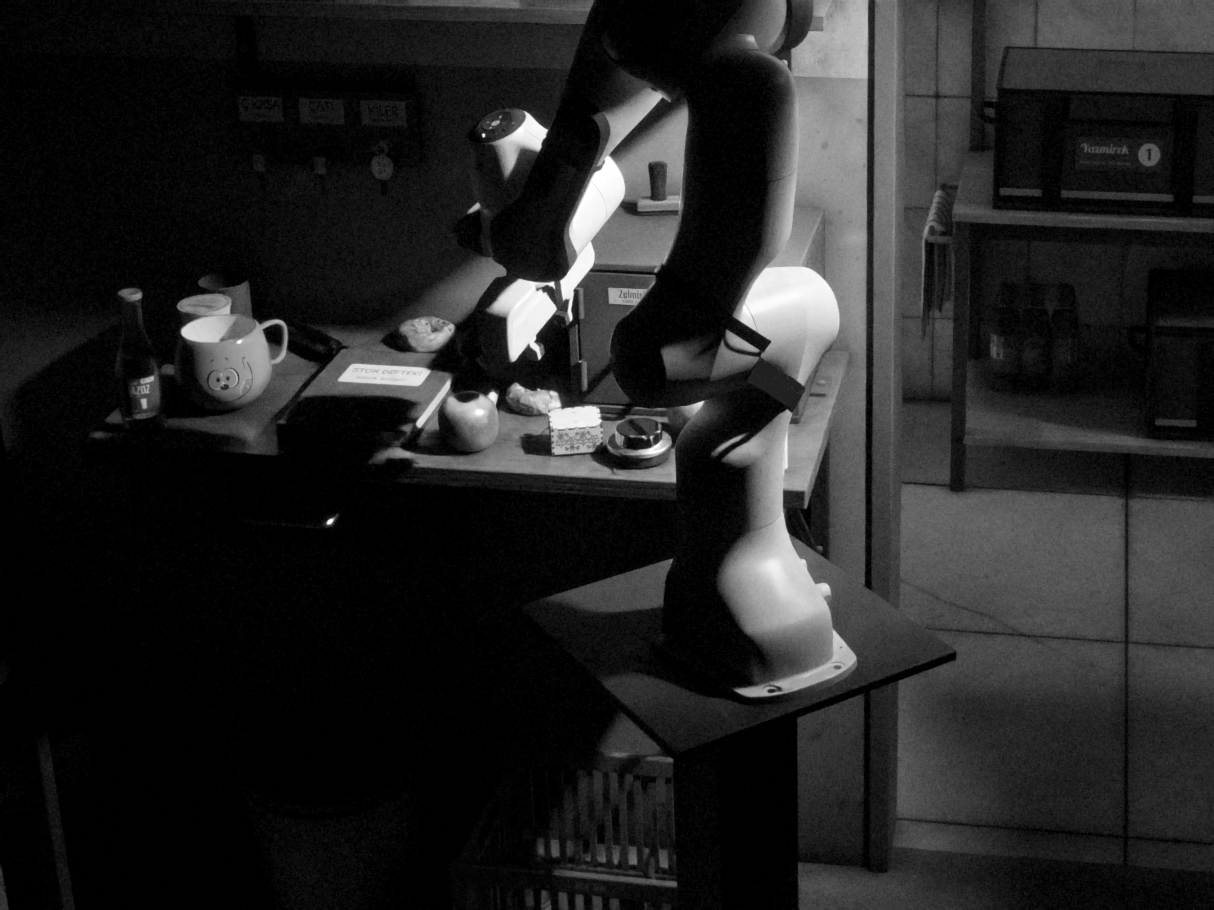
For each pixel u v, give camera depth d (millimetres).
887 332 2906
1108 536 4227
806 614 2117
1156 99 4092
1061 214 4195
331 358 2906
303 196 2992
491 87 2891
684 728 2042
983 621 3916
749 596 2111
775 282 2109
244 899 3154
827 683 2110
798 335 2099
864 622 2231
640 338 2022
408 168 2929
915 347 4831
